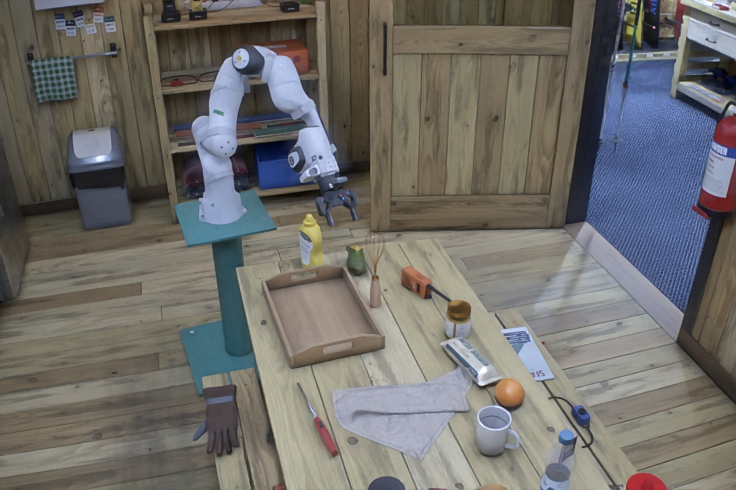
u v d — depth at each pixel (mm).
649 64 6901
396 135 3705
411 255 2384
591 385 2926
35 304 3365
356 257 2259
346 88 4341
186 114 4124
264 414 2155
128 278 3574
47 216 4125
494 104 3640
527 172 3855
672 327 3261
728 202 2576
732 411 2774
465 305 1980
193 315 3316
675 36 7449
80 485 2430
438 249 2418
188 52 3943
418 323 2067
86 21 3683
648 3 6985
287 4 3683
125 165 3980
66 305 3364
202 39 3931
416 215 3949
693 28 5625
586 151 3871
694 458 2566
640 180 4622
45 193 4098
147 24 3452
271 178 4147
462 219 3977
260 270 2297
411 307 2134
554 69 3555
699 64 6004
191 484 2460
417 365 1909
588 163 3917
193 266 3678
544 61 3530
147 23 3450
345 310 2103
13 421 2683
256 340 1992
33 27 3611
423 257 2374
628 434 2681
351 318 2070
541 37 3453
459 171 3832
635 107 5812
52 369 2962
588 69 3607
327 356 1910
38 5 3431
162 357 3053
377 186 3843
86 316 3292
